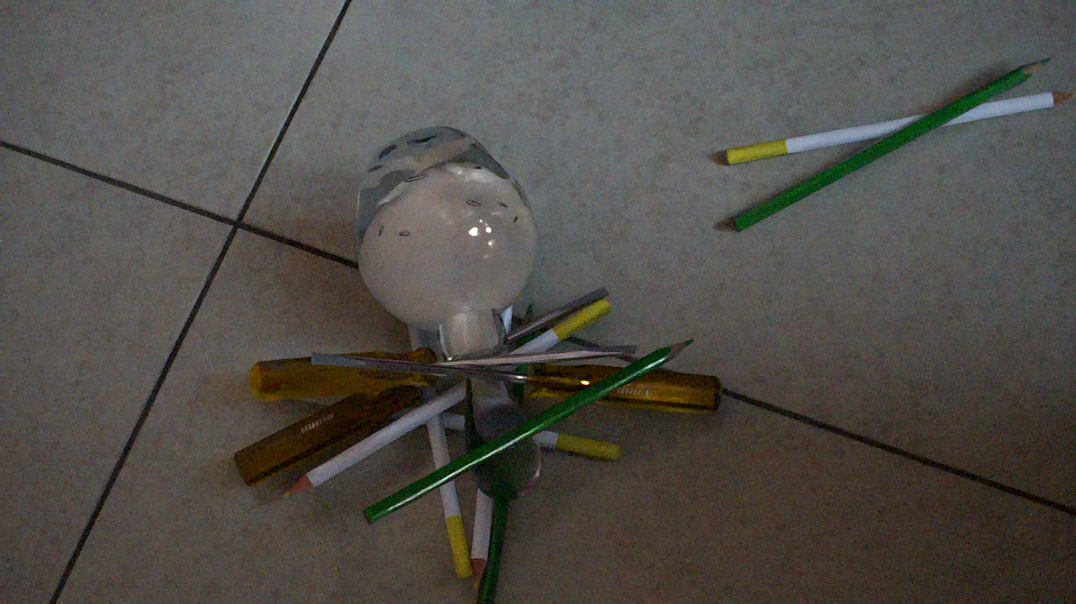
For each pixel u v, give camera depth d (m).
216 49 1.375
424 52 1.362
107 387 1.304
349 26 1.372
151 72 1.373
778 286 1.291
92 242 1.337
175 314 1.316
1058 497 1.234
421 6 1.373
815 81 1.334
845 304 1.284
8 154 1.362
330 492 1.271
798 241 1.300
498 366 1.235
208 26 1.381
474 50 1.360
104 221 1.341
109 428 1.295
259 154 1.348
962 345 1.270
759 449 1.259
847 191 1.308
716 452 1.260
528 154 1.333
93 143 1.360
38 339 1.318
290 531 1.265
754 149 1.313
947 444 1.250
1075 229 1.288
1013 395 1.257
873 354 1.272
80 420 1.298
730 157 1.314
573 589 1.240
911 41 1.338
